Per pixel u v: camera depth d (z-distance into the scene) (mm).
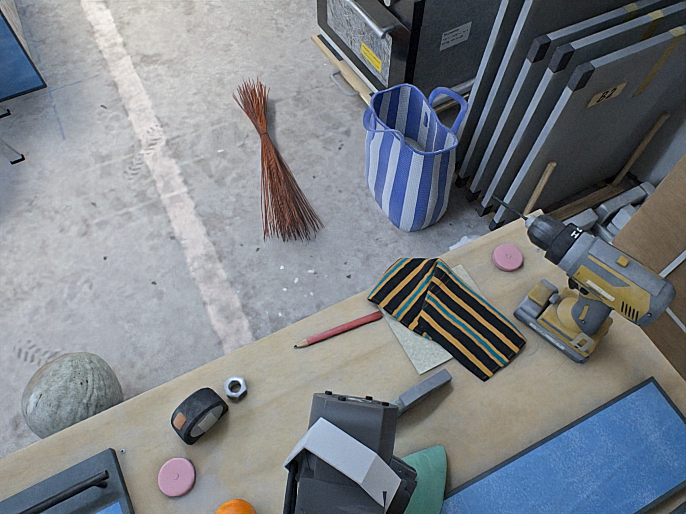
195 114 2128
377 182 1818
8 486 724
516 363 815
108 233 1843
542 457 730
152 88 2203
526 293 875
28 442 1490
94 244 1820
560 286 882
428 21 1620
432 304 836
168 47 2332
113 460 725
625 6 1310
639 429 749
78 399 1324
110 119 2114
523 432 763
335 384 798
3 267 1774
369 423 304
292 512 356
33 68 2114
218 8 2470
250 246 1817
